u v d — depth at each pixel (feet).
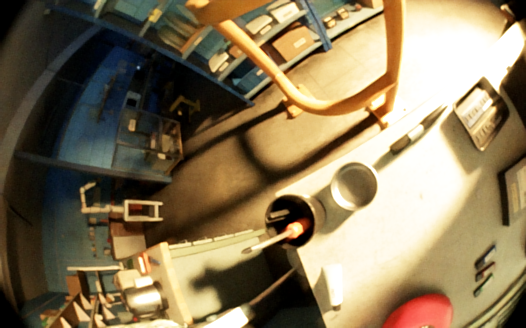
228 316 1.181
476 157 0.385
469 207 0.387
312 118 3.907
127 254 7.961
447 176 0.516
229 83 5.180
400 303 0.505
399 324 0.371
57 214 5.112
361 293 0.674
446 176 0.521
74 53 3.834
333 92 3.657
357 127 3.237
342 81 3.540
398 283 0.562
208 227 5.517
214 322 1.041
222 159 5.562
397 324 0.380
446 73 1.847
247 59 4.362
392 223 0.682
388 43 1.277
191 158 6.800
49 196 4.873
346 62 3.505
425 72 2.235
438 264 0.440
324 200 0.938
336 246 0.841
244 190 4.796
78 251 5.539
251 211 4.535
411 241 0.590
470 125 0.406
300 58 3.920
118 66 7.049
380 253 0.682
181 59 2.874
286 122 4.326
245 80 4.191
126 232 8.792
